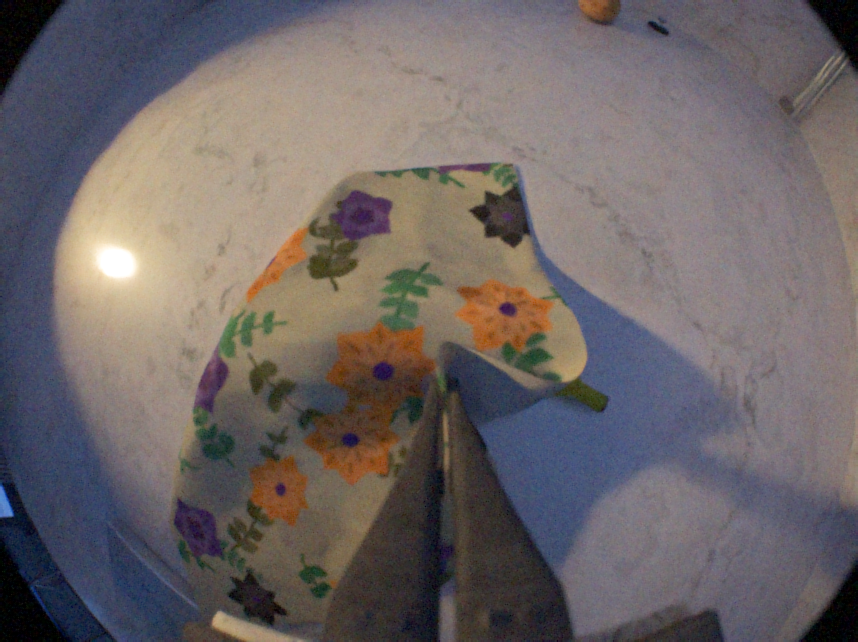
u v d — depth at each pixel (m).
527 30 0.247
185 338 0.172
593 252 0.179
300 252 0.164
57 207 0.231
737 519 0.128
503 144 0.200
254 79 0.237
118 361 0.169
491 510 0.064
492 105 0.210
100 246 0.197
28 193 0.220
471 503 0.067
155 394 0.163
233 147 0.211
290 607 0.128
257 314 0.147
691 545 0.129
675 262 0.177
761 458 0.138
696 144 0.206
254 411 0.145
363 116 0.210
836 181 0.179
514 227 0.182
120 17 0.208
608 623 0.119
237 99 0.230
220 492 0.142
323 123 0.210
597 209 0.186
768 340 0.160
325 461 0.151
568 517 0.143
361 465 0.152
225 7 0.347
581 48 0.239
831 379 0.144
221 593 0.124
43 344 0.174
